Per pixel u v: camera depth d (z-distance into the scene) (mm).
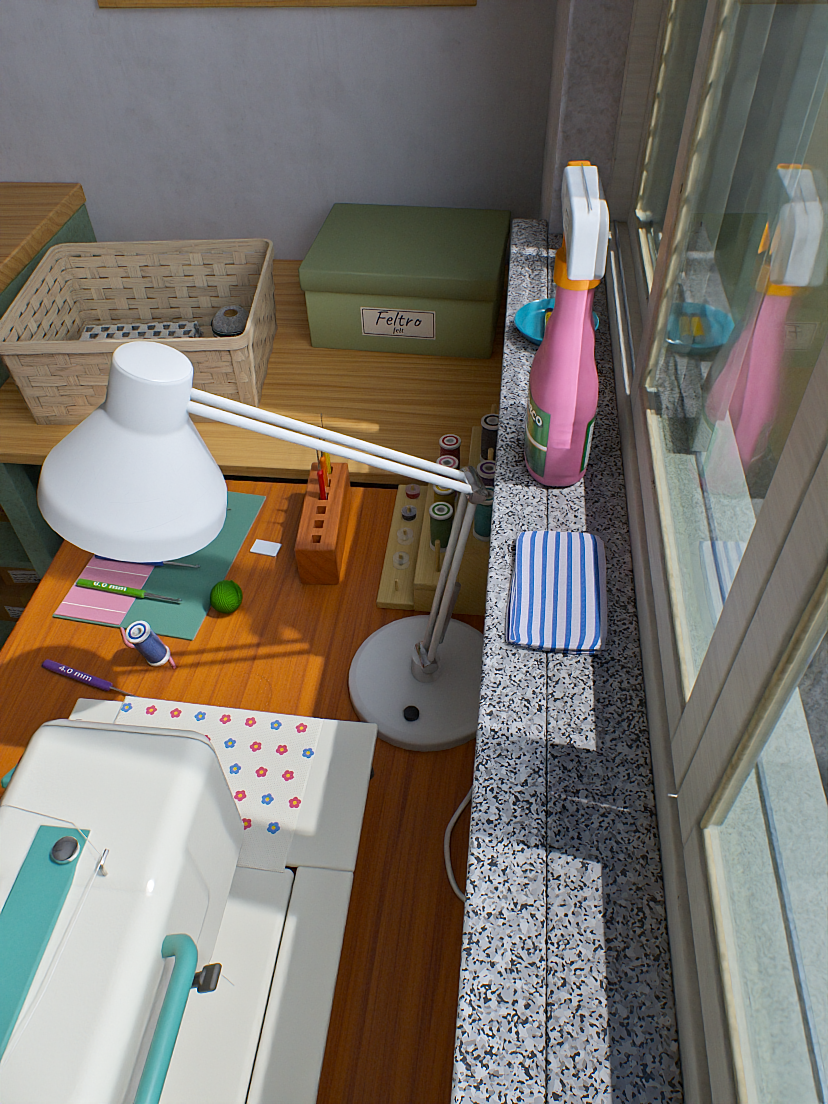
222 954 637
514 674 544
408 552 1016
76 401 1206
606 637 563
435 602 812
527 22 1266
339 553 994
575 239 525
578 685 537
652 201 924
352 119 1397
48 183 1532
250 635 948
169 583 1003
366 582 999
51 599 996
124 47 1358
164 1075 402
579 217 522
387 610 967
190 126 1437
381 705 854
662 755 471
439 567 934
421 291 1256
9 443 1213
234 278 1366
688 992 384
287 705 879
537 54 1296
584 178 548
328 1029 663
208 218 1555
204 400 583
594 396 616
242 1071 582
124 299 1393
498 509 656
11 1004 413
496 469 691
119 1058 408
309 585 999
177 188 1520
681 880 420
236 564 1027
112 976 424
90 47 1365
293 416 1238
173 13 1314
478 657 892
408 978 688
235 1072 581
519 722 519
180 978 429
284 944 641
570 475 659
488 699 531
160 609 974
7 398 1294
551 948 424
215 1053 590
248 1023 603
